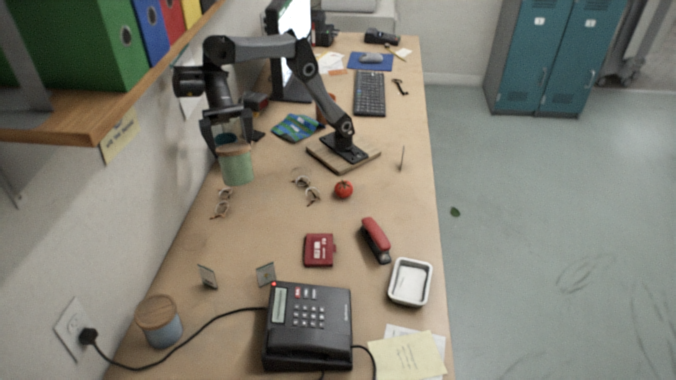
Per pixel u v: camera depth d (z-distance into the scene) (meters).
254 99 1.493
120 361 0.963
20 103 0.491
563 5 2.647
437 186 2.573
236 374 0.942
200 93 1.102
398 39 2.260
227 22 1.569
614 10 2.638
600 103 3.321
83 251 0.851
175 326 0.974
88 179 0.852
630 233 2.296
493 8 3.126
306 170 1.478
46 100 0.470
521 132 3.013
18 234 0.689
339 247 1.218
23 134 0.458
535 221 2.359
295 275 1.144
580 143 2.918
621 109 3.256
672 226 2.337
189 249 1.209
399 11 3.199
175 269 1.156
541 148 2.872
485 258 2.161
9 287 0.679
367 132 1.655
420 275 1.127
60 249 0.786
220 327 1.028
